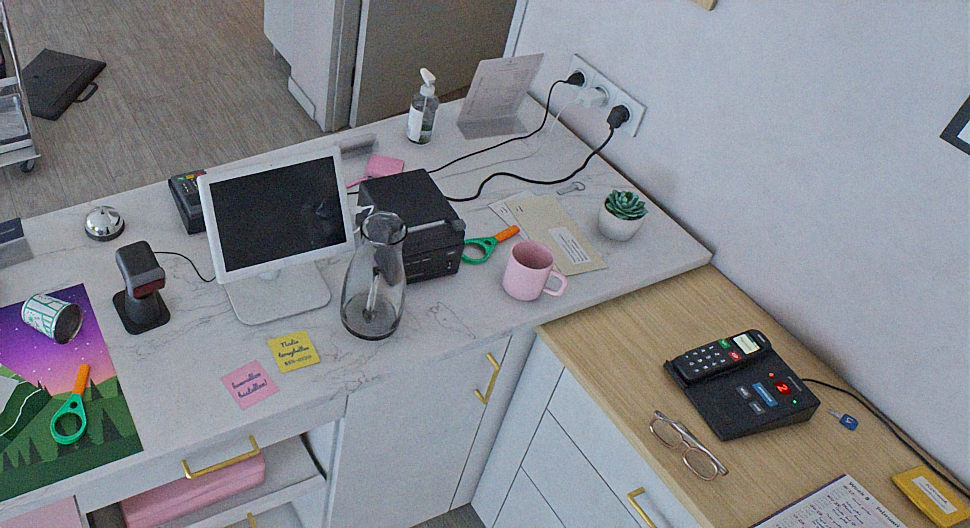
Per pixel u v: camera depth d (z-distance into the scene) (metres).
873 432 1.402
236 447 1.491
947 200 1.239
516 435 1.814
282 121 3.449
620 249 1.672
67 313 1.569
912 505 1.307
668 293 1.636
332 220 1.502
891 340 1.379
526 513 1.864
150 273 1.442
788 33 1.403
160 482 1.472
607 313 1.604
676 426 1.391
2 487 1.335
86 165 3.281
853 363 1.455
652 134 1.747
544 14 1.960
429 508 2.046
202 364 1.499
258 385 1.461
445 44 3.336
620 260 1.651
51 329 1.498
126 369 1.496
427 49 3.298
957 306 1.266
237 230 1.463
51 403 1.447
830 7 1.325
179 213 1.789
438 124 1.987
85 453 1.374
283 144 3.338
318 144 1.946
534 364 1.672
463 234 1.558
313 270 1.647
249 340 1.535
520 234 1.710
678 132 1.681
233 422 1.410
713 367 1.450
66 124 3.480
